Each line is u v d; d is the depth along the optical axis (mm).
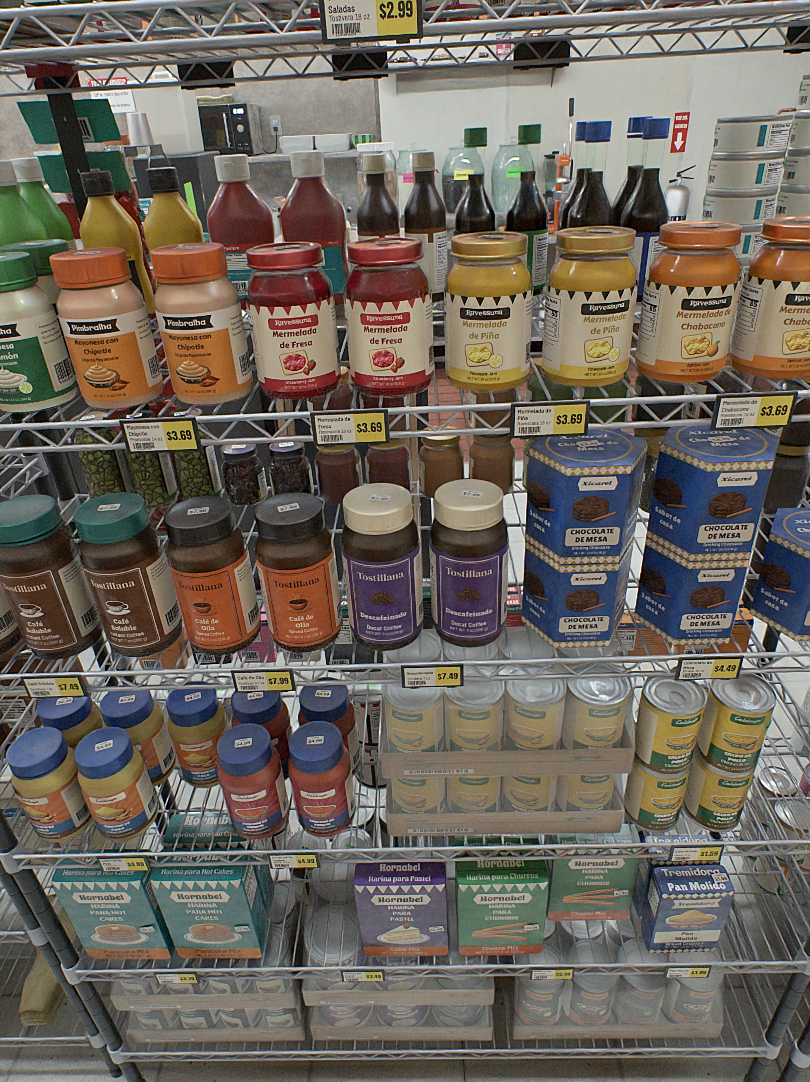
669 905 1030
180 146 2860
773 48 852
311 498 757
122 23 579
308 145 4552
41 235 862
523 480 1102
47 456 1123
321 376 631
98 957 1132
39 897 1033
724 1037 1394
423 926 1069
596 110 4740
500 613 775
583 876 1086
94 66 871
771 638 1284
